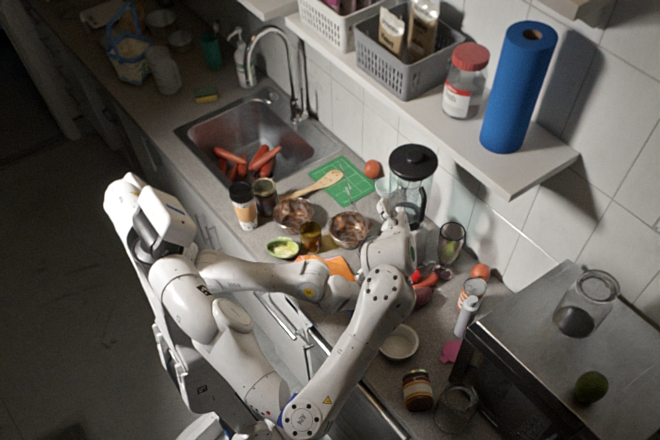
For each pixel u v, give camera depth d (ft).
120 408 8.153
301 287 4.206
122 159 10.649
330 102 6.132
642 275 3.995
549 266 4.748
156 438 7.926
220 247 7.286
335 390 3.030
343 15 4.389
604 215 3.965
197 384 4.286
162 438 7.926
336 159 6.231
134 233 3.367
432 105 4.061
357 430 6.098
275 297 6.257
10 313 8.969
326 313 4.444
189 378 4.153
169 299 3.115
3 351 8.630
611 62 3.281
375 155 6.001
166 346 4.403
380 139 5.744
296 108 6.336
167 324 3.691
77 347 8.654
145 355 8.577
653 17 2.953
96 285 9.222
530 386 3.797
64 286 9.218
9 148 10.822
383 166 5.996
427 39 4.034
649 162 3.450
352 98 5.732
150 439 7.920
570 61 3.492
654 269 3.880
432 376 4.927
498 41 3.849
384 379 4.916
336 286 4.236
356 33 4.032
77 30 7.468
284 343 7.281
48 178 10.421
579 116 3.667
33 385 8.344
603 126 3.566
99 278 9.291
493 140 3.733
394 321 3.016
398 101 4.085
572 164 3.937
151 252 3.158
